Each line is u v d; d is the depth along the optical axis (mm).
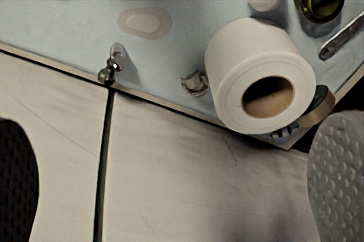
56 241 286
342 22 418
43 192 318
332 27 426
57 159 361
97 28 401
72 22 388
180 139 523
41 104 405
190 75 482
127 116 491
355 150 62
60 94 440
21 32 383
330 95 456
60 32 396
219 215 447
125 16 392
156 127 511
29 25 377
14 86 395
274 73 359
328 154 76
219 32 418
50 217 302
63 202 325
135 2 379
